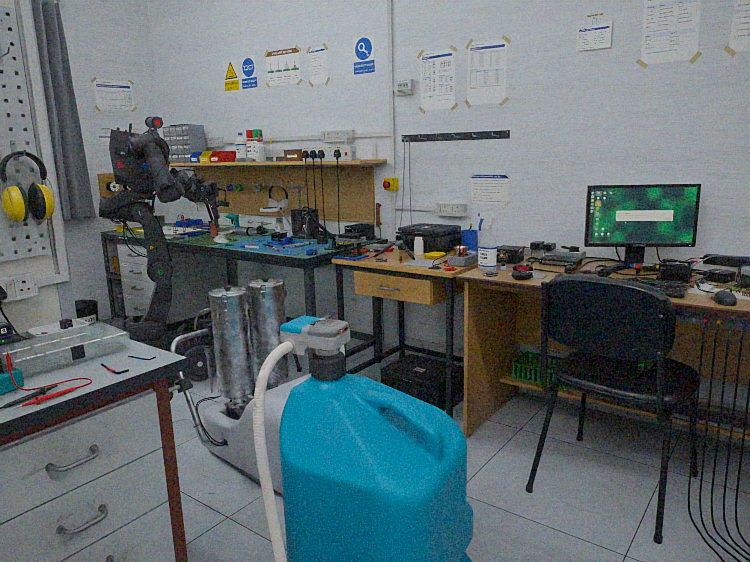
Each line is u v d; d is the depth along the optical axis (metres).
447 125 2.999
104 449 1.323
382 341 3.547
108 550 1.358
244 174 4.001
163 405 1.453
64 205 3.852
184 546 1.554
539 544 1.866
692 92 2.312
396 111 3.172
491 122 2.850
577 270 2.346
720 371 2.357
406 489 1.294
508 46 2.727
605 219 2.369
